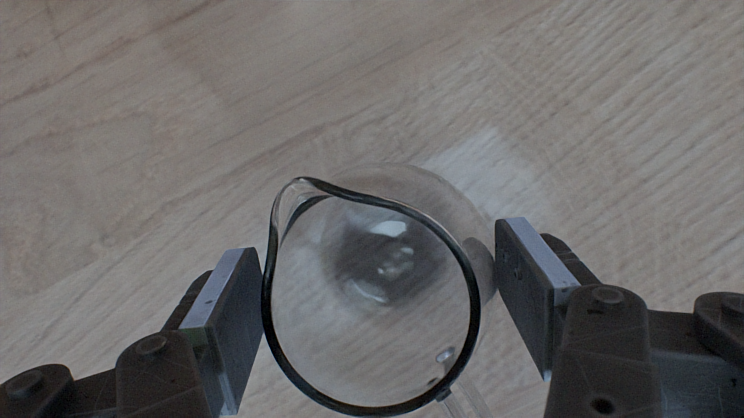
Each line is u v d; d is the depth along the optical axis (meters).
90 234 0.194
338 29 0.182
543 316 0.092
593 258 0.175
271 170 0.186
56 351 0.197
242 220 0.188
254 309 0.117
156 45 0.189
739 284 0.170
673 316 0.083
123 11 0.190
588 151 0.174
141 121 0.191
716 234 0.170
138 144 0.191
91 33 0.192
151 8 0.189
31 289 0.198
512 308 0.115
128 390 0.073
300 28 0.183
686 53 0.170
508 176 0.177
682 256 0.172
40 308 0.198
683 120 0.170
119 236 0.193
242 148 0.187
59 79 0.194
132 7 0.190
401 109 0.180
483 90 0.177
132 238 0.193
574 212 0.175
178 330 0.089
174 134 0.190
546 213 0.176
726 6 0.168
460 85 0.178
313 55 0.183
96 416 0.076
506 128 0.177
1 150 0.197
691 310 0.172
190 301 0.106
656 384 0.056
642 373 0.058
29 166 0.196
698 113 0.170
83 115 0.193
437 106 0.179
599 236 0.174
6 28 0.196
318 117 0.184
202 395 0.063
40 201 0.196
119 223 0.193
